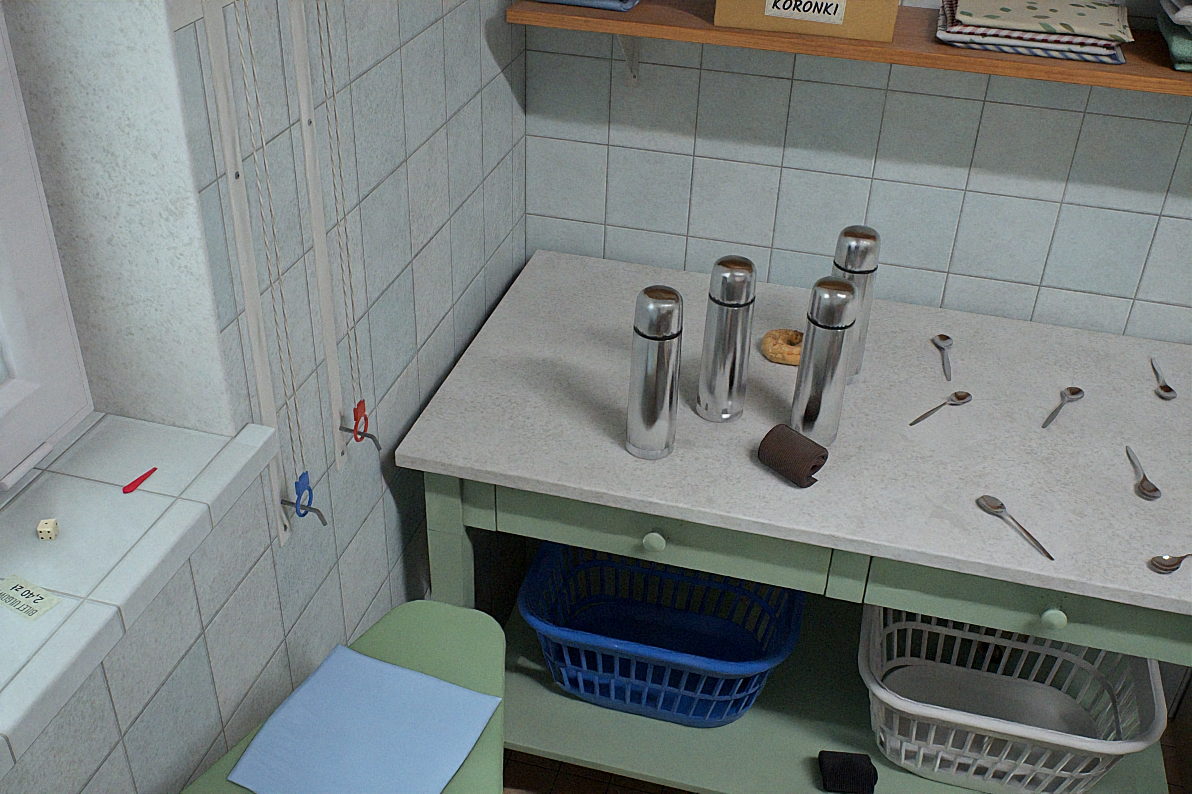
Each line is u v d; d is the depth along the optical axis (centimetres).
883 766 202.4
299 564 149.1
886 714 211.8
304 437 144.4
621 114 206.0
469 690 124.2
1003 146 191.7
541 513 170.2
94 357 126.5
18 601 104.8
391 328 166.1
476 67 182.2
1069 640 157.5
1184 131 183.2
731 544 164.0
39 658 99.2
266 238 120.0
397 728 119.7
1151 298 198.2
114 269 119.5
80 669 100.6
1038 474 166.1
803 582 164.2
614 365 187.5
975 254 202.3
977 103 189.3
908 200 200.5
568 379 183.6
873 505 159.1
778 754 204.0
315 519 151.6
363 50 142.5
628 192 213.3
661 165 209.0
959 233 201.2
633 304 204.6
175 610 121.3
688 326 198.7
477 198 193.0
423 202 170.0
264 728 119.1
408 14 153.7
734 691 198.1
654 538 163.4
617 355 190.1
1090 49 160.7
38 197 113.1
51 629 102.1
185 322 120.6
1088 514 158.8
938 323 202.0
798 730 208.6
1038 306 204.2
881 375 187.2
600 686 215.6
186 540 114.2
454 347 194.2
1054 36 161.1
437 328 184.7
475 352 189.6
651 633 227.4
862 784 194.5
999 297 205.2
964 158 194.4
